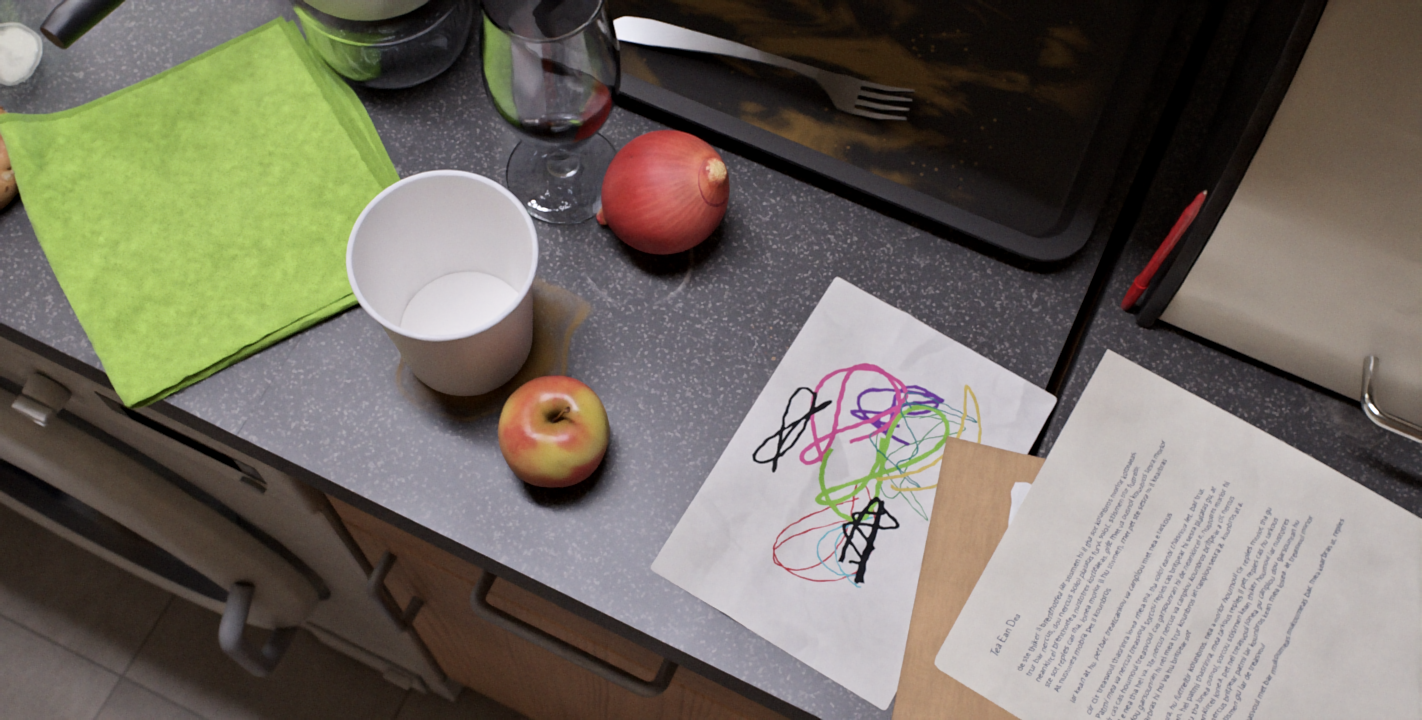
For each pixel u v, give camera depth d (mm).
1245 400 844
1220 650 783
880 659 779
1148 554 801
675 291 857
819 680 775
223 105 882
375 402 824
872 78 913
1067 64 922
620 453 818
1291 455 821
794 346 845
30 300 839
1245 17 945
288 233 853
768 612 787
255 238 851
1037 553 800
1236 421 828
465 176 763
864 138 896
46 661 1666
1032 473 818
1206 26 1036
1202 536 806
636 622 783
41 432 1076
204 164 867
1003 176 890
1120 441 829
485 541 796
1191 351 855
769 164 891
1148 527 807
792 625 784
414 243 806
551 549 796
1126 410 836
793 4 931
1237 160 761
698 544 799
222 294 837
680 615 785
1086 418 835
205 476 1061
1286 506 815
